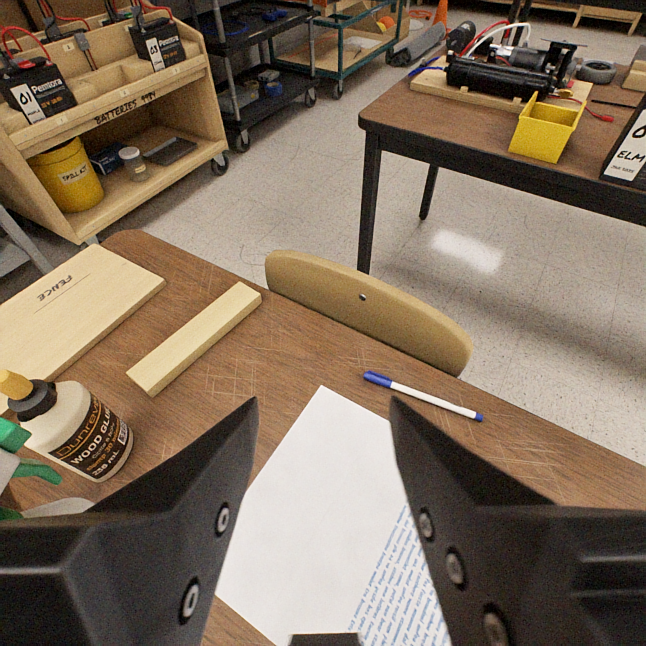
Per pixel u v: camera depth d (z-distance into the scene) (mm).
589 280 1612
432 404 454
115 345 509
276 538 367
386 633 322
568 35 3680
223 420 104
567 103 935
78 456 347
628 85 1031
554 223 1855
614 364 1352
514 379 1316
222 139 1971
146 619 61
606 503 385
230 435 96
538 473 403
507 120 920
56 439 318
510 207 1937
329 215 1895
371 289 512
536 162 798
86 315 526
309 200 1975
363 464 411
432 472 87
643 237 1788
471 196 1997
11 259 1422
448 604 83
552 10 4233
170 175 1772
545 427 435
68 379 477
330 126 2496
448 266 1666
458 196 1997
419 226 1840
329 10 2449
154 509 68
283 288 598
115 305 537
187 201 1977
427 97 1004
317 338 515
